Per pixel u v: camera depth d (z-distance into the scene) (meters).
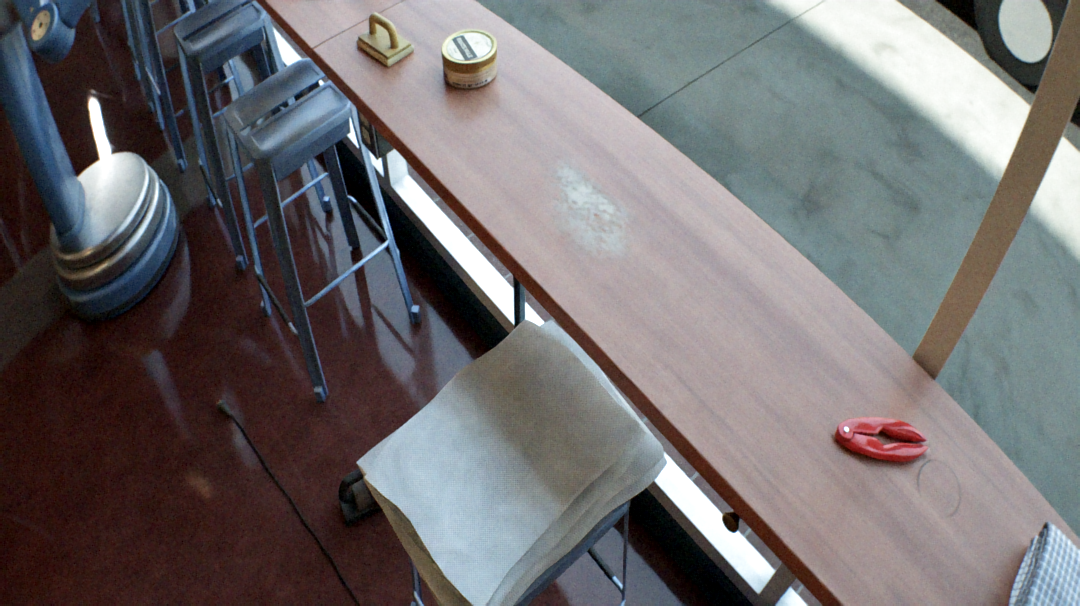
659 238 0.953
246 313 2.230
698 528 1.632
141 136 2.824
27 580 1.579
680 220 0.975
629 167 1.036
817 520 0.715
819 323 0.875
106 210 2.126
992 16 3.373
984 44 3.531
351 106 1.643
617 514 1.060
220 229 2.459
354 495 1.778
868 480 0.742
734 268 0.926
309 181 2.609
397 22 1.277
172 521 1.776
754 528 0.737
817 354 0.846
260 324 2.205
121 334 2.158
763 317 0.879
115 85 3.112
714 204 0.996
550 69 1.181
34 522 1.699
